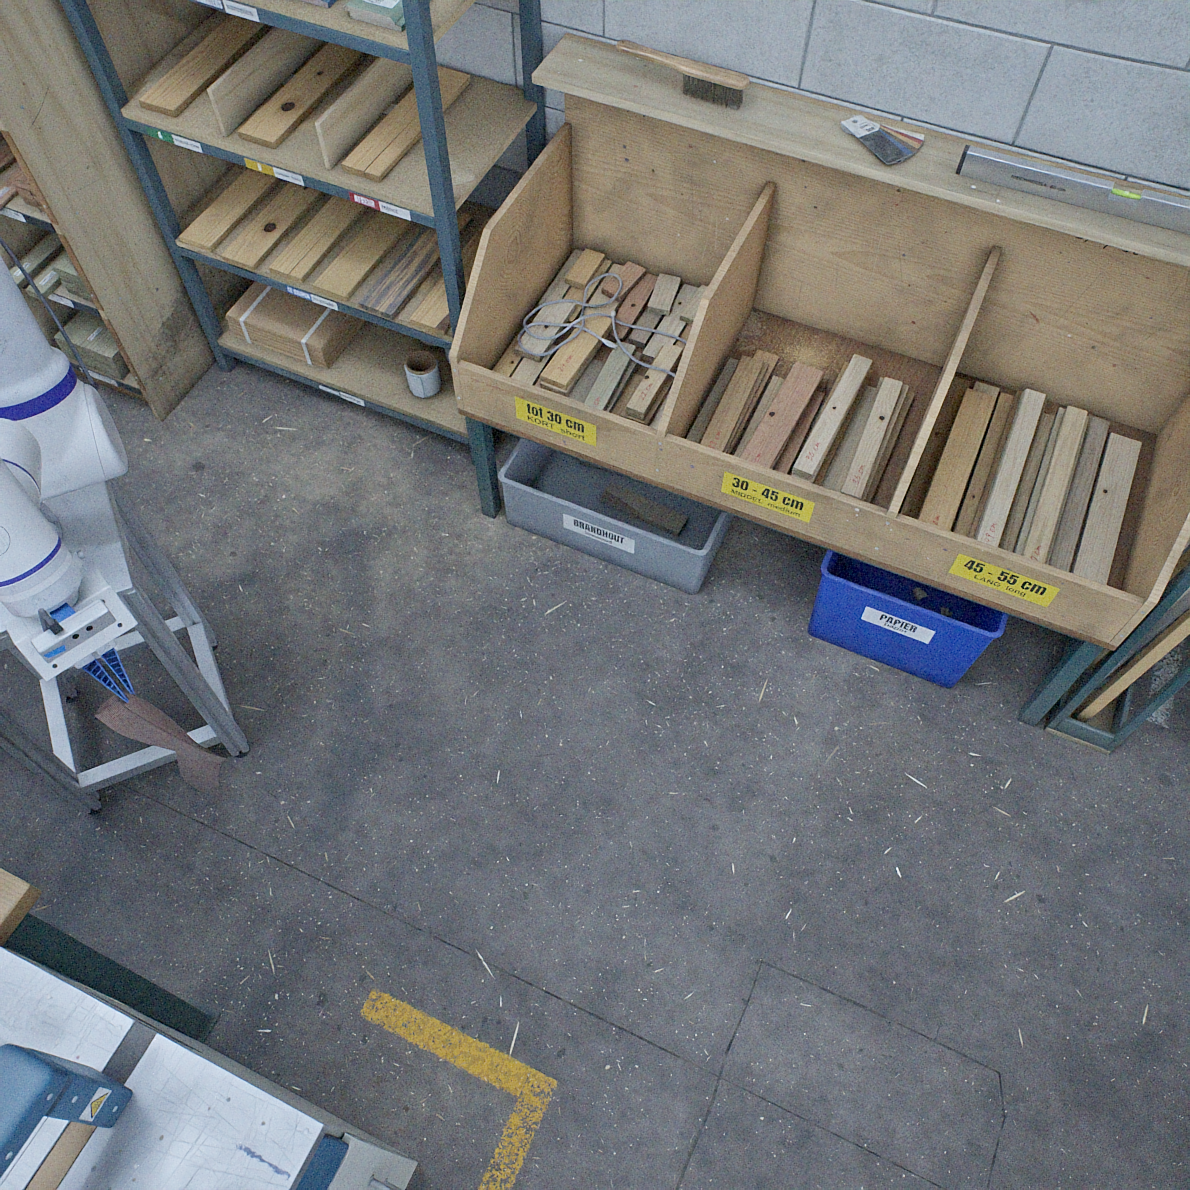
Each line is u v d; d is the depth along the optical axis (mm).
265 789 2396
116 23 2340
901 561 2168
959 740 2462
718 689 2530
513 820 2357
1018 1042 2118
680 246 2535
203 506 2815
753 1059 2100
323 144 2186
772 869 2300
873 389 2426
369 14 1877
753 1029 2129
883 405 2352
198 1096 1247
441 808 2372
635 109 2111
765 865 2305
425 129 2007
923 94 2022
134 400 3011
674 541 2749
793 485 2122
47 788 2397
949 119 2039
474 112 2346
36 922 1457
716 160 2302
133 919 2243
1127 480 2287
